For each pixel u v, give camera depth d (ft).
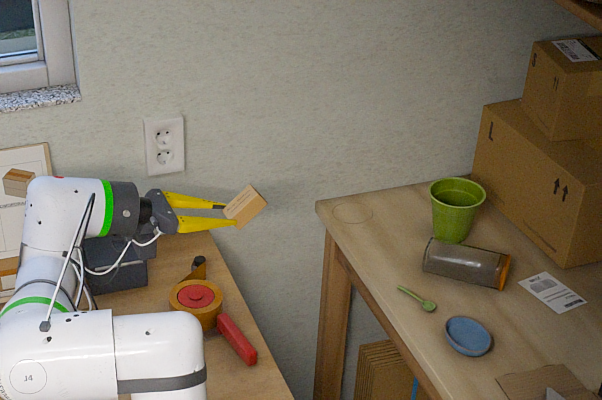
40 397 4.183
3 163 6.482
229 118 6.802
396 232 7.013
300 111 6.910
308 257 7.716
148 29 6.271
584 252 6.544
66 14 6.272
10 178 6.507
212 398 5.827
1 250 6.575
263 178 7.168
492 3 6.780
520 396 5.636
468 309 6.294
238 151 6.978
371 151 7.265
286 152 7.084
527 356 5.918
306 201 7.388
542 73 6.662
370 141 7.209
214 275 6.795
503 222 7.060
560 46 6.667
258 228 7.426
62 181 5.515
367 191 7.475
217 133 6.849
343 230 7.059
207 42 6.425
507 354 5.939
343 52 6.718
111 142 6.684
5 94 6.450
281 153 7.079
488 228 7.007
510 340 6.040
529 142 6.658
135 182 6.919
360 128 7.120
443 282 6.528
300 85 6.787
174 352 4.185
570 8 6.224
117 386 4.197
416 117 7.185
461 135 7.383
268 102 6.803
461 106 7.226
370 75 6.878
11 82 6.450
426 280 6.553
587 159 6.444
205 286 6.427
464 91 7.154
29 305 4.459
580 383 5.702
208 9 6.292
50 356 4.130
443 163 7.497
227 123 6.821
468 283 6.509
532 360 5.888
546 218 6.642
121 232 5.668
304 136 7.042
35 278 5.132
